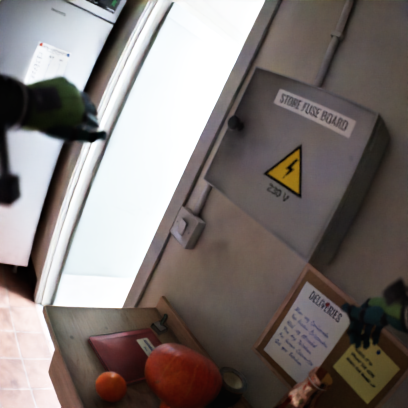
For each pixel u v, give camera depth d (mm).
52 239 1796
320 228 523
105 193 1818
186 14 1551
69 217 1780
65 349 635
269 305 709
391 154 540
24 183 1722
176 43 1614
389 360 452
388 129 550
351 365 512
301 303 634
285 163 600
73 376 577
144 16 1473
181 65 1704
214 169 742
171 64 1665
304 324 617
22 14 1259
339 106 523
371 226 558
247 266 778
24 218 1818
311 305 615
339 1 657
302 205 558
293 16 774
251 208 645
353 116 499
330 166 525
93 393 563
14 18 1244
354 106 499
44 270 1855
